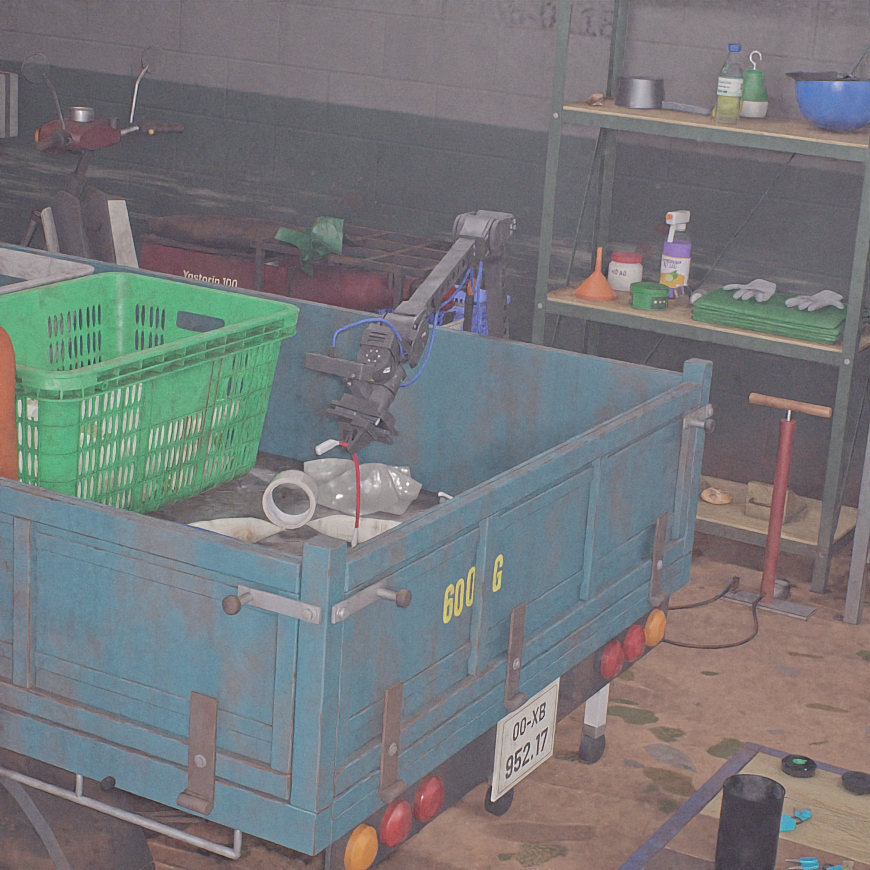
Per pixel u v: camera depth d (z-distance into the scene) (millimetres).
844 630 5022
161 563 2432
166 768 2479
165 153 6568
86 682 2534
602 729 4139
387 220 6189
